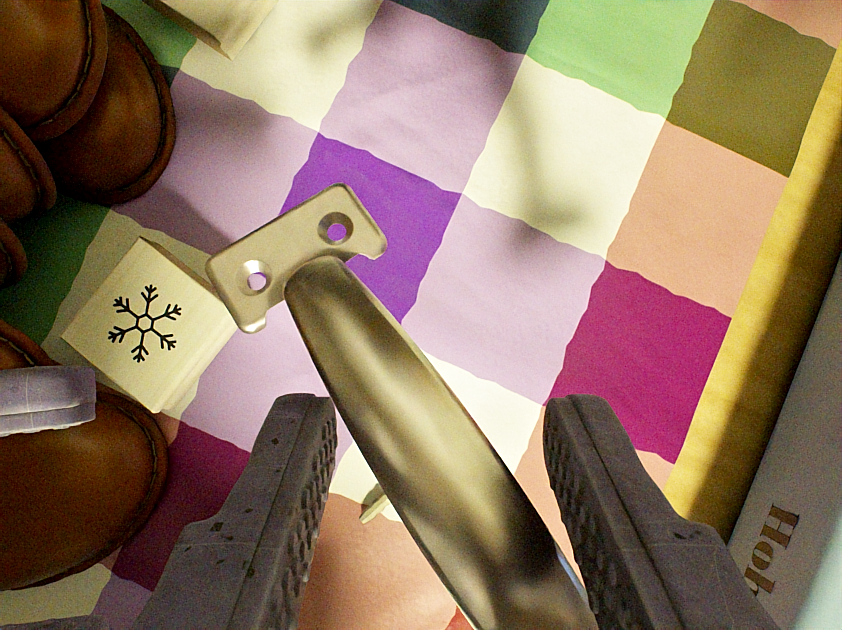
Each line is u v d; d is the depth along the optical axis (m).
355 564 0.215
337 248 0.134
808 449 0.190
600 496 0.073
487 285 0.224
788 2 0.235
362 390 0.090
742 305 0.226
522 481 0.219
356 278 0.106
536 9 0.232
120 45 0.206
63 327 0.220
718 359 0.224
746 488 0.221
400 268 0.224
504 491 0.085
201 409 0.218
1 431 0.089
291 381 0.220
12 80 0.165
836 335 0.201
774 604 0.175
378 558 0.216
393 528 0.217
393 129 0.228
